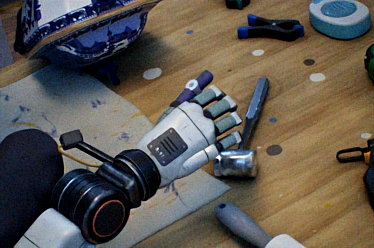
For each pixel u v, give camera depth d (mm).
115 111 1368
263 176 1177
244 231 1047
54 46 1324
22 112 1413
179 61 1463
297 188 1145
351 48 1407
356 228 1063
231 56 1448
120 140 1301
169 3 1646
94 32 1313
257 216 1113
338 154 1165
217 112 1026
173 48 1502
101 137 1316
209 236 1097
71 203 936
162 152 994
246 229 1047
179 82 1408
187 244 1092
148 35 1555
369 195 1073
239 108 1319
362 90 1304
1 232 968
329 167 1169
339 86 1323
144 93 1399
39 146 1075
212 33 1522
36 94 1452
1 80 1514
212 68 1427
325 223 1080
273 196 1140
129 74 1455
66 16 1281
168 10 1622
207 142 1007
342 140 1212
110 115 1361
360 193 1115
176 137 1001
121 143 1294
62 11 1284
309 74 1364
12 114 1413
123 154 984
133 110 1361
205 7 1608
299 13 1531
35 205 1023
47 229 929
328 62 1384
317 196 1125
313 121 1260
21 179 1025
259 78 1353
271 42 1464
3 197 994
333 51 1408
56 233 920
